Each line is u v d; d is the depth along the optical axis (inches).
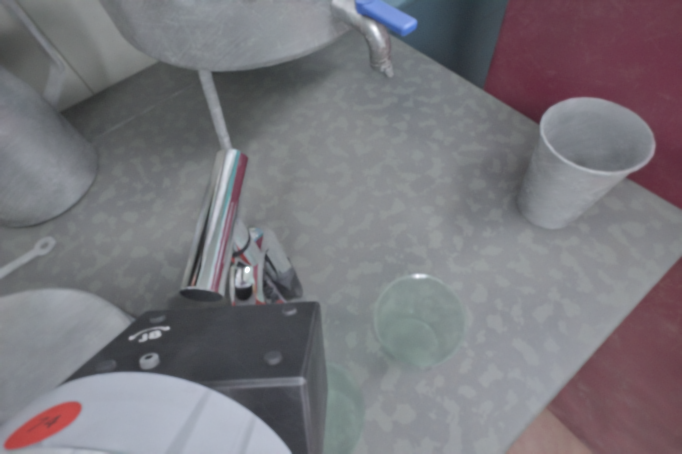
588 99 11.17
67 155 14.70
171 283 13.41
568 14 13.82
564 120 11.77
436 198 14.24
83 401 3.46
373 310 12.26
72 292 10.42
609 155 11.75
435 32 34.61
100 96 19.18
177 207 15.11
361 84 17.86
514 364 11.05
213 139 16.88
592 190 10.71
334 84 18.03
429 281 12.59
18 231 15.21
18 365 9.40
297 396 4.93
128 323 9.89
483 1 36.29
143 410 3.38
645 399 23.75
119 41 18.45
